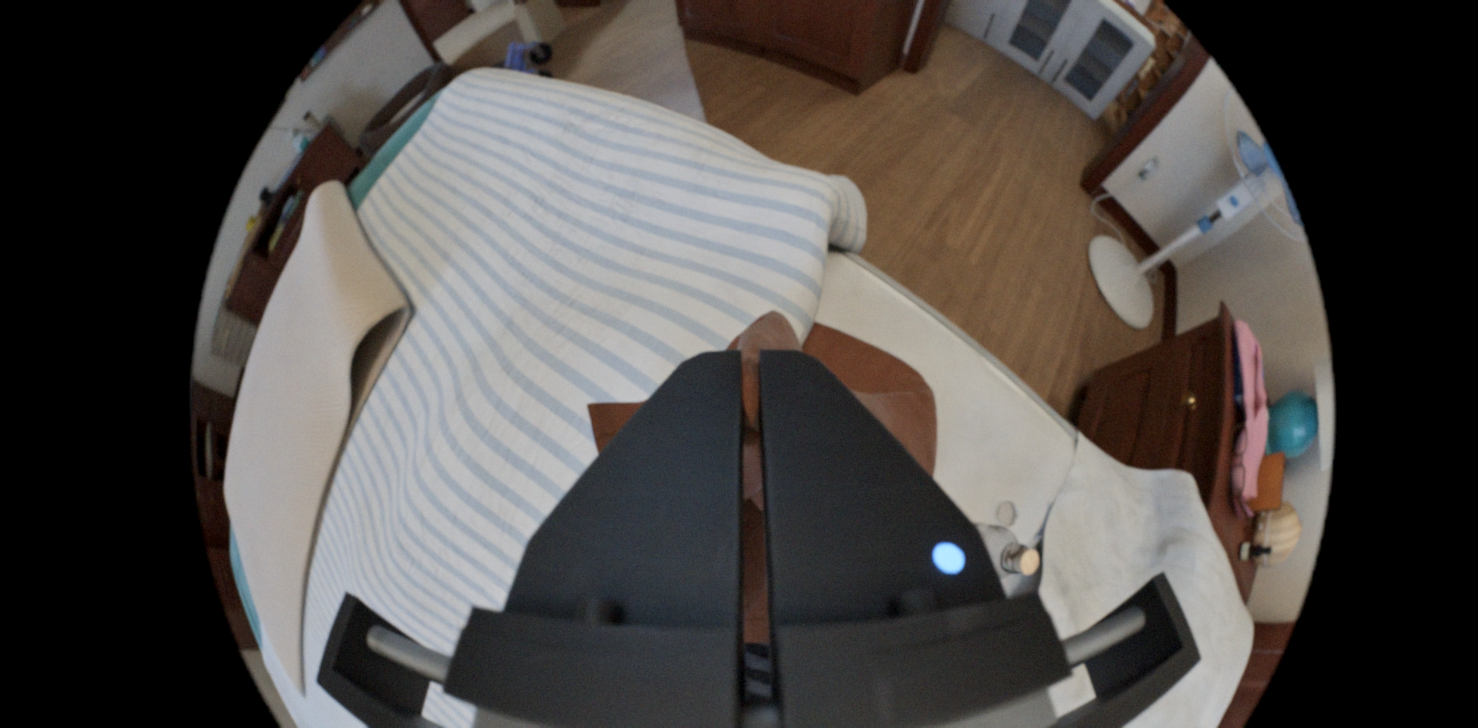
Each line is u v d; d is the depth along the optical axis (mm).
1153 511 269
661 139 278
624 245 279
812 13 808
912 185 986
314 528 231
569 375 226
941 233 953
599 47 1167
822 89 1075
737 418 73
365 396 264
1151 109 523
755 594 203
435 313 285
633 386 224
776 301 238
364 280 242
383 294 251
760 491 122
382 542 217
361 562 213
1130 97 1036
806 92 1069
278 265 783
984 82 1153
